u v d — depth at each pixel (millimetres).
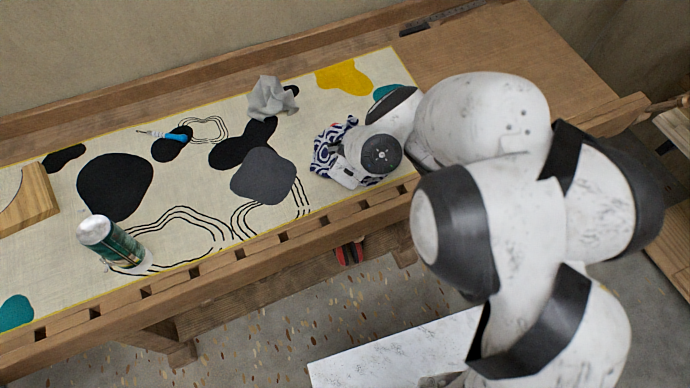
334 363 859
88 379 1586
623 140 2156
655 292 1783
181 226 952
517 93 370
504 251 319
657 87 1974
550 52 1237
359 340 1666
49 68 1063
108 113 1176
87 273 897
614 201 329
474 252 317
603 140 2154
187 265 910
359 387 839
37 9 939
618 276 1813
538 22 1298
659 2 1833
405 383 844
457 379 486
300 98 1137
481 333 407
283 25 1248
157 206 975
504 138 371
